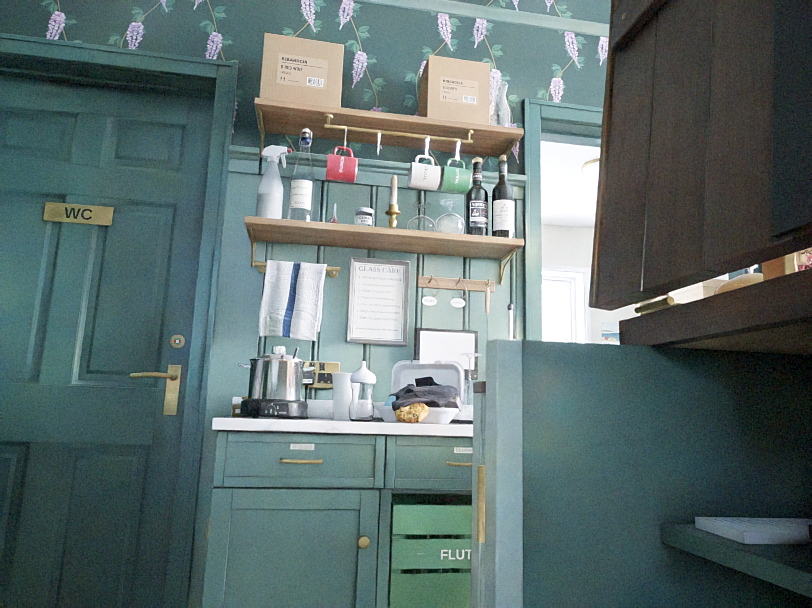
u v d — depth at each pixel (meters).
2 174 1.975
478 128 1.971
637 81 0.707
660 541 0.623
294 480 1.503
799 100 0.434
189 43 2.060
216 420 1.478
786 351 0.669
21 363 1.888
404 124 1.955
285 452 1.515
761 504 0.650
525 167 2.168
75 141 2.036
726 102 0.529
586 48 2.338
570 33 2.337
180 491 1.781
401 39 2.204
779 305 0.479
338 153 2.082
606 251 0.713
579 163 3.776
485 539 0.624
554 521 0.607
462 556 1.569
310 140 1.958
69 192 2.002
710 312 0.561
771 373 0.681
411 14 2.230
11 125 2.014
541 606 0.590
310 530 1.494
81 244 1.979
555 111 2.238
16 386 1.869
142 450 1.910
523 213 2.153
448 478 1.574
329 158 1.850
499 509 0.598
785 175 0.436
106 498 1.862
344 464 1.535
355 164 1.861
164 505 1.881
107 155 2.057
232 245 1.961
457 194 2.132
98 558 1.828
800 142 0.426
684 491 0.637
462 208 2.125
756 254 0.468
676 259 0.566
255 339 1.919
